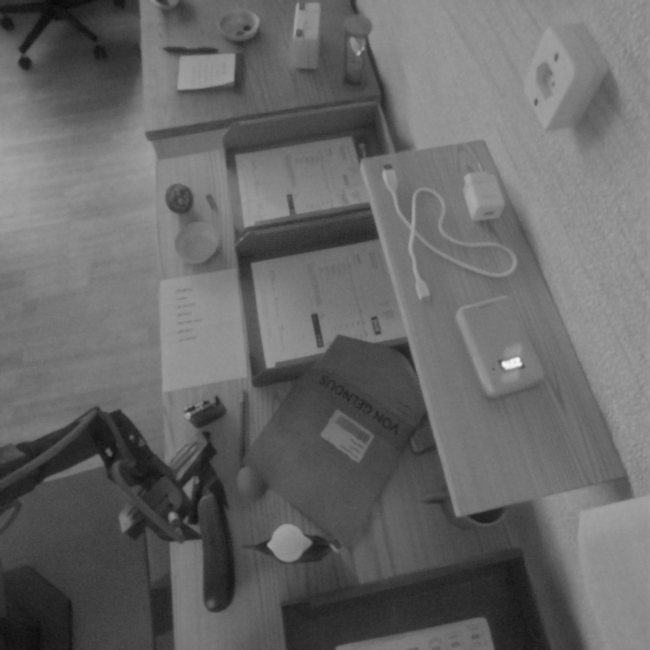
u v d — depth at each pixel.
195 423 0.725
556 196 0.493
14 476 0.406
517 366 0.475
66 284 1.705
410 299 0.532
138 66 2.175
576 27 0.411
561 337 0.511
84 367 1.574
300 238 0.865
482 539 0.681
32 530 0.693
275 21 1.129
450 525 0.689
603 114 0.407
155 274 1.717
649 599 0.329
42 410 1.515
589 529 0.387
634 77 0.368
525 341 0.487
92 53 2.216
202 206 0.930
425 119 0.834
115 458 0.576
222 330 0.819
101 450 0.527
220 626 0.640
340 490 0.707
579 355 0.499
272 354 0.793
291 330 0.811
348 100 1.019
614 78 0.388
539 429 0.471
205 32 1.115
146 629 0.641
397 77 0.950
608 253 0.429
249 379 0.784
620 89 0.384
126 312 1.655
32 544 0.686
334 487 0.709
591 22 0.403
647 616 0.335
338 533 0.683
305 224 0.829
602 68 0.392
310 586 0.659
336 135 0.997
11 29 2.272
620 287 0.421
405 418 0.747
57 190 1.882
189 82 1.037
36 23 2.133
